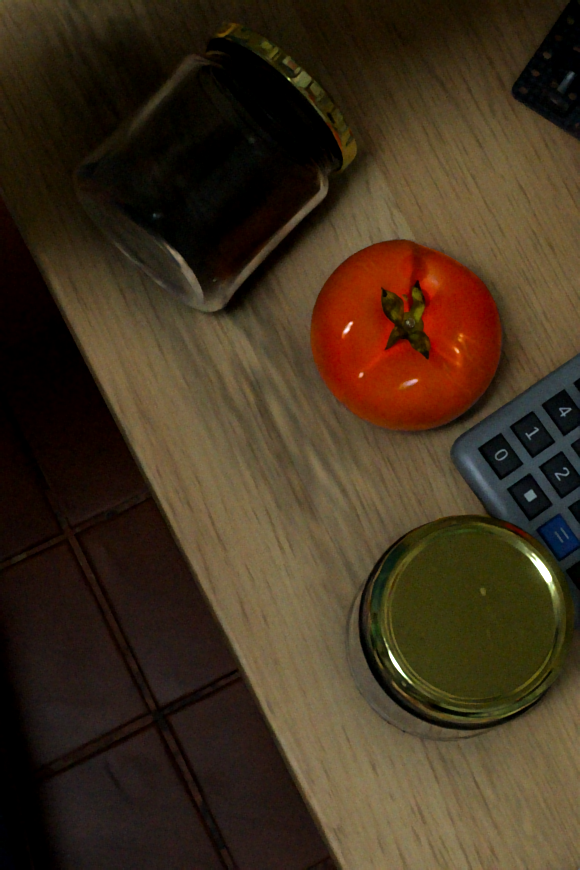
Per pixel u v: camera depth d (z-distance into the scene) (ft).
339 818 2.964
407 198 3.148
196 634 5.432
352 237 3.131
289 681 2.997
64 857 5.305
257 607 3.015
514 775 2.991
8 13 3.166
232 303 3.100
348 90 3.176
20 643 5.403
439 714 2.706
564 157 3.176
